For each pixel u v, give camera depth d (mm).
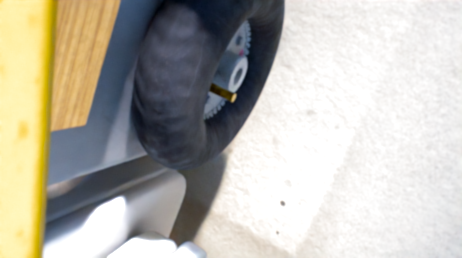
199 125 315
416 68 478
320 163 531
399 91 487
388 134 498
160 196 465
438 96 473
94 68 235
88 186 388
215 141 376
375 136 503
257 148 559
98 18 220
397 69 485
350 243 530
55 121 225
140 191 425
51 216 326
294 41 524
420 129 484
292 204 551
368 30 491
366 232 521
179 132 303
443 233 489
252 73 415
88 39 220
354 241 528
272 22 377
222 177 583
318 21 511
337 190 527
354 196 521
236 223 584
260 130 554
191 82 282
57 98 218
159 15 282
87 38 219
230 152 574
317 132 528
